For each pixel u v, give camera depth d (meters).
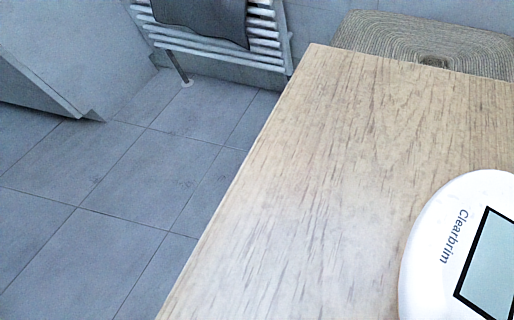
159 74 1.315
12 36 0.805
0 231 0.877
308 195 0.163
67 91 0.972
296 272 0.139
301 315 0.128
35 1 0.836
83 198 0.953
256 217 0.153
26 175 0.988
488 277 0.122
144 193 0.977
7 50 0.803
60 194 0.957
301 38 1.022
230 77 1.294
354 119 0.198
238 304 0.129
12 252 0.845
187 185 1.003
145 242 0.884
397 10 0.854
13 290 0.790
